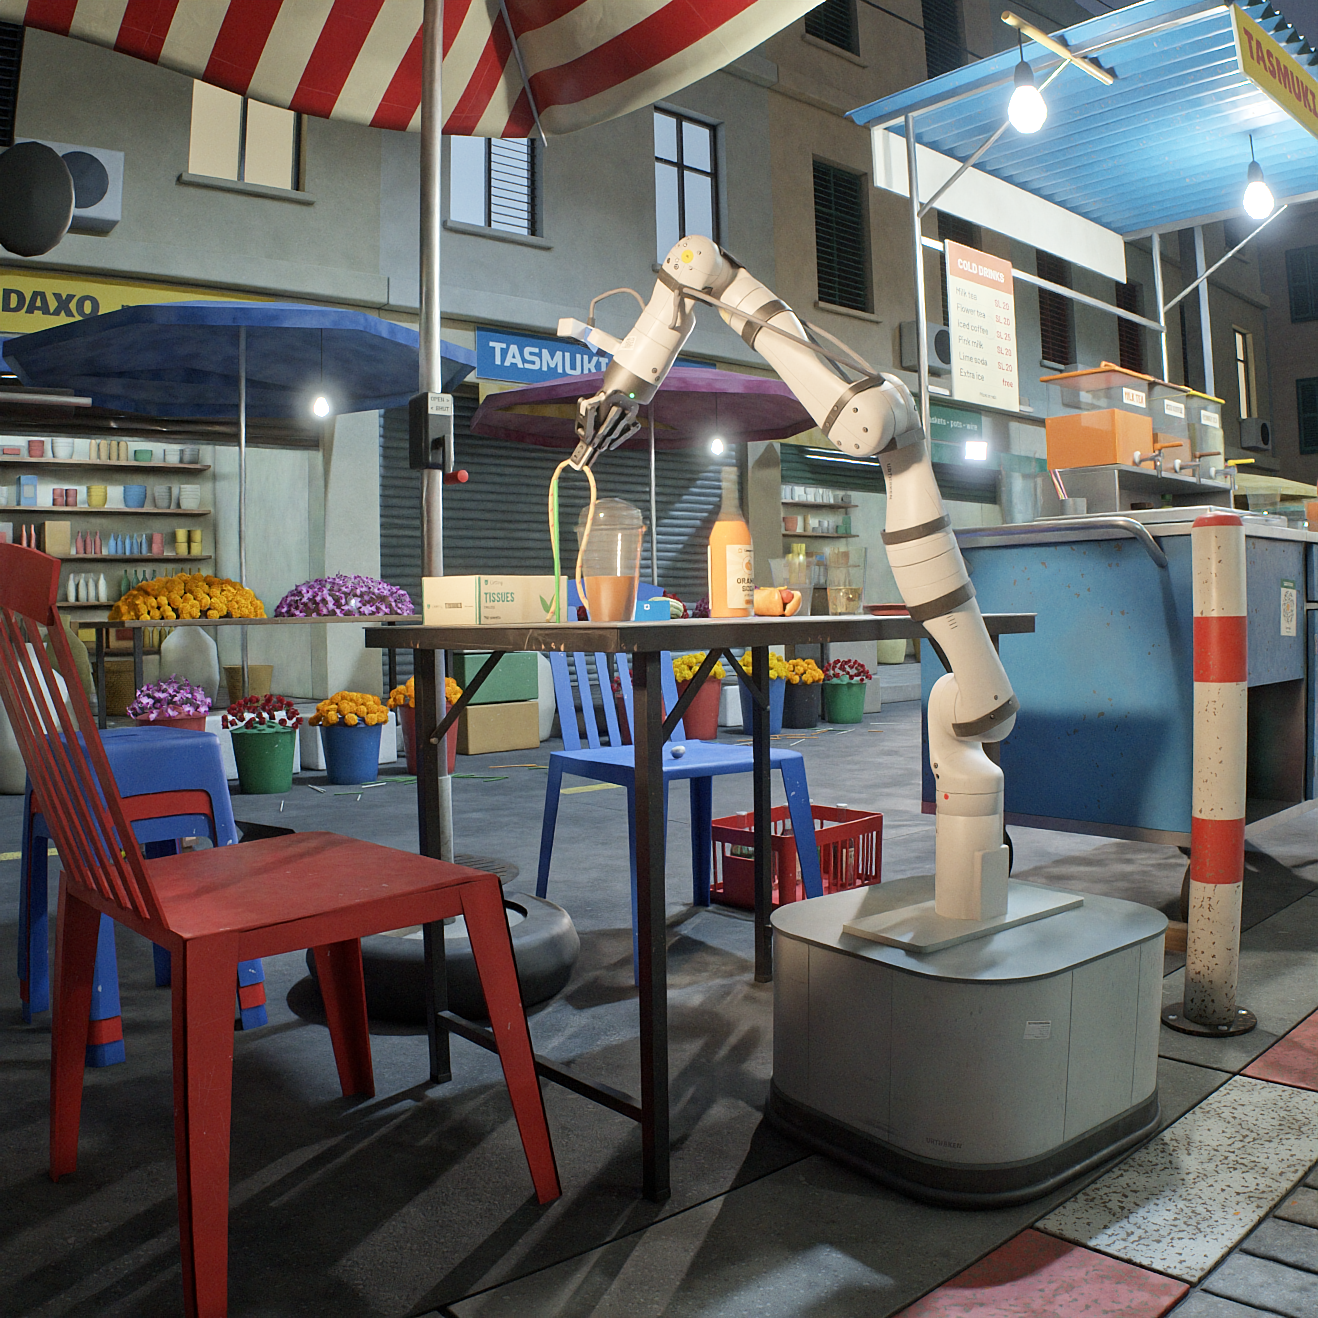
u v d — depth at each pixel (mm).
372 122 2991
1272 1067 1627
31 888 1941
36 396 1077
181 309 4654
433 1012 1742
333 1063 1820
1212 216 3489
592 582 1516
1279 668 2447
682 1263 1212
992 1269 1157
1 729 4636
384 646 1681
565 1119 1612
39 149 1134
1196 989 1836
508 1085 1343
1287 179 3140
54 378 5948
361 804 4500
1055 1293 1096
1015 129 2951
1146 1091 1437
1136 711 2385
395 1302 1128
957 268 2880
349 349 6317
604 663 2744
